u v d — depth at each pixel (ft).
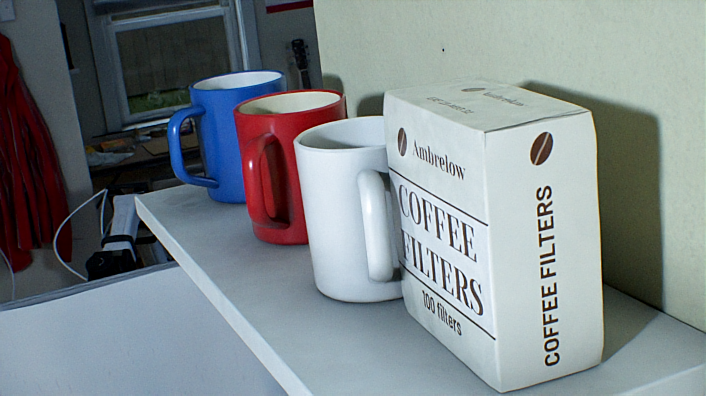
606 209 1.864
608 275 1.905
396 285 1.920
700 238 1.640
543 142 1.454
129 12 17.538
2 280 12.011
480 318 1.554
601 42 1.768
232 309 2.005
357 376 1.659
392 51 2.580
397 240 1.848
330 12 2.914
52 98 11.747
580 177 1.492
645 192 1.746
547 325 1.538
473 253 1.528
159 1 17.721
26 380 4.799
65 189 12.064
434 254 1.678
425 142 1.616
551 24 1.897
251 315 1.949
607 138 1.813
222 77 2.781
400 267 1.874
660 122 1.668
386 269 1.785
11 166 11.449
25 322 4.718
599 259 1.542
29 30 11.461
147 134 17.850
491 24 2.098
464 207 1.521
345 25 2.831
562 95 1.915
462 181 1.507
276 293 2.043
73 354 4.835
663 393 1.546
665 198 1.700
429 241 1.687
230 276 2.164
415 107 1.631
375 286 1.913
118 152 16.876
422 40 2.409
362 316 1.888
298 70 19.305
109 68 17.750
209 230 2.484
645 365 1.588
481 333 1.561
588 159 1.489
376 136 2.074
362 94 2.827
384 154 1.835
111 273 6.759
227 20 18.768
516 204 1.464
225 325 5.168
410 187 1.721
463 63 2.247
